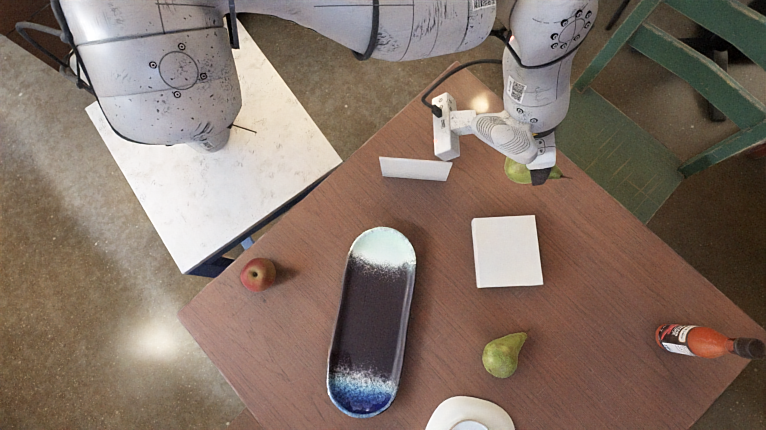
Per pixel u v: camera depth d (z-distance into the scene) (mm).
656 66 1615
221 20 273
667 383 699
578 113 1123
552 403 704
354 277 759
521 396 710
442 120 547
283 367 746
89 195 1657
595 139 1104
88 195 1658
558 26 332
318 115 1665
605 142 1101
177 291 1551
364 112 1655
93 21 229
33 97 1771
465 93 835
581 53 1647
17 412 1496
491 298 748
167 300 1546
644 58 1625
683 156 1533
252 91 898
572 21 330
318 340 752
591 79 1078
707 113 1562
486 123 504
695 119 1560
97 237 1617
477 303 747
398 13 293
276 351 753
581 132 1111
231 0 253
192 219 845
